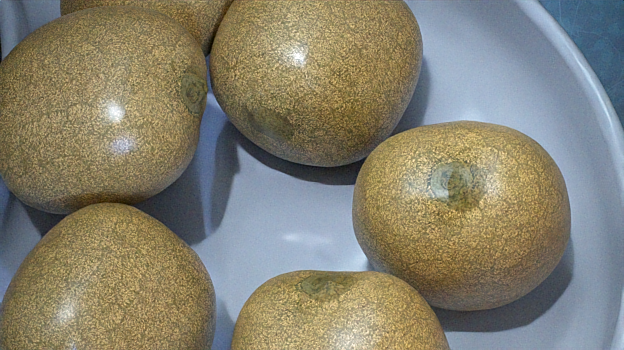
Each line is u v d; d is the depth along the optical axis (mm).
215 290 382
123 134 345
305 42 370
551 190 345
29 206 387
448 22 416
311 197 395
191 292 345
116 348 331
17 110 353
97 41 353
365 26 377
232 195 395
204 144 403
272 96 372
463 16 414
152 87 349
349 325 323
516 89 406
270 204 394
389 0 386
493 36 409
